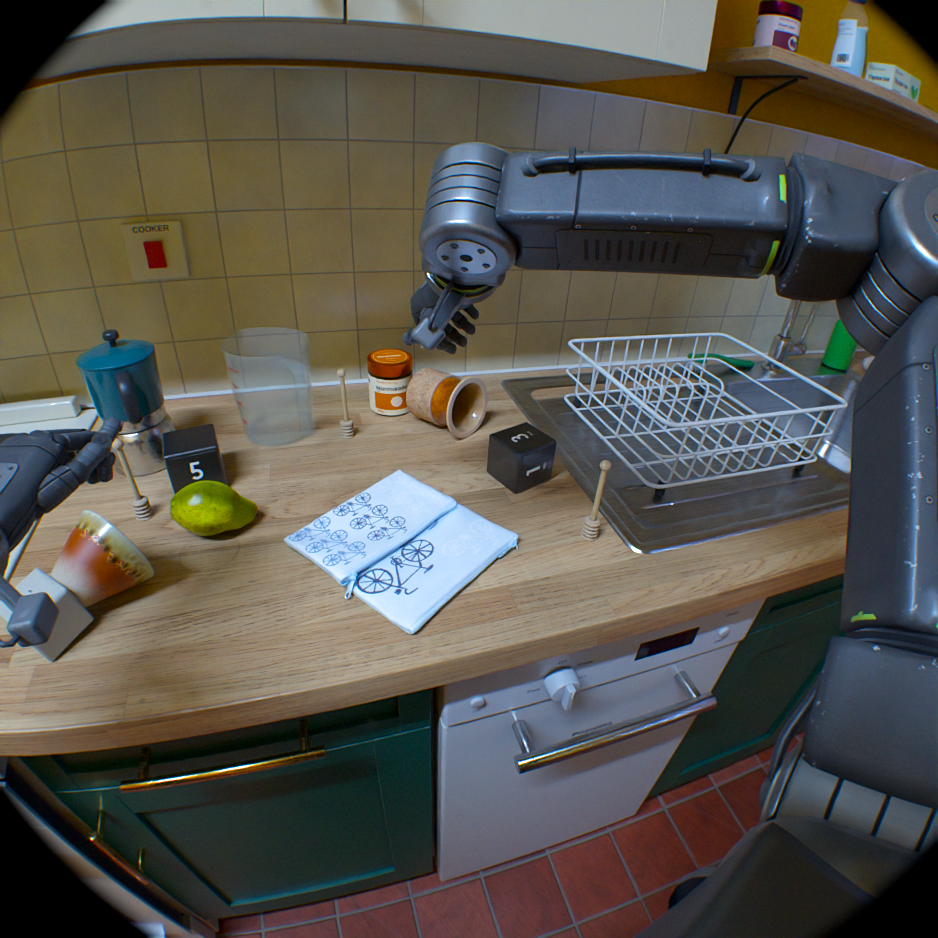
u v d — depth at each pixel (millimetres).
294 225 770
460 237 319
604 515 658
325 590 525
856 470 263
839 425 1197
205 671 433
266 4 390
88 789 481
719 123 883
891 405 236
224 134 673
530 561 581
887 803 166
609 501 683
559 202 300
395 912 946
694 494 720
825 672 205
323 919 921
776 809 195
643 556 600
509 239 323
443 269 361
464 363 991
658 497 709
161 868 620
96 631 452
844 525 673
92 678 411
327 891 820
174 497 539
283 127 693
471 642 484
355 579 520
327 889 814
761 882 119
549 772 756
